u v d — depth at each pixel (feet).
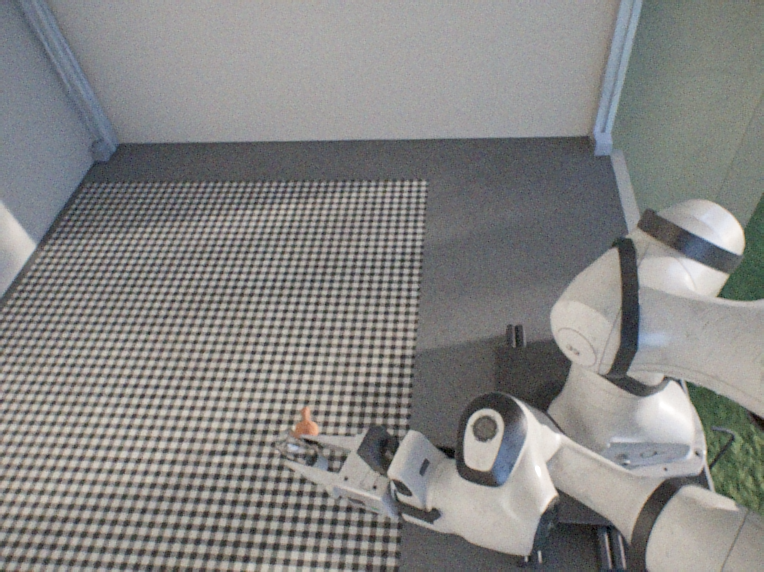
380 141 4.891
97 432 3.299
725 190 5.507
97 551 2.869
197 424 3.280
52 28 4.368
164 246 4.258
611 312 1.864
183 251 4.208
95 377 3.547
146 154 5.038
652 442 2.625
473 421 2.278
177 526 2.915
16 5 4.162
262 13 4.188
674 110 4.921
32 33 4.313
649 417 2.576
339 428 3.192
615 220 4.063
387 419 3.204
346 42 4.294
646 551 1.913
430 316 3.647
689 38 4.461
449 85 4.481
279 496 2.972
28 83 4.278
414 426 3.166
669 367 1.906
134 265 4.154
